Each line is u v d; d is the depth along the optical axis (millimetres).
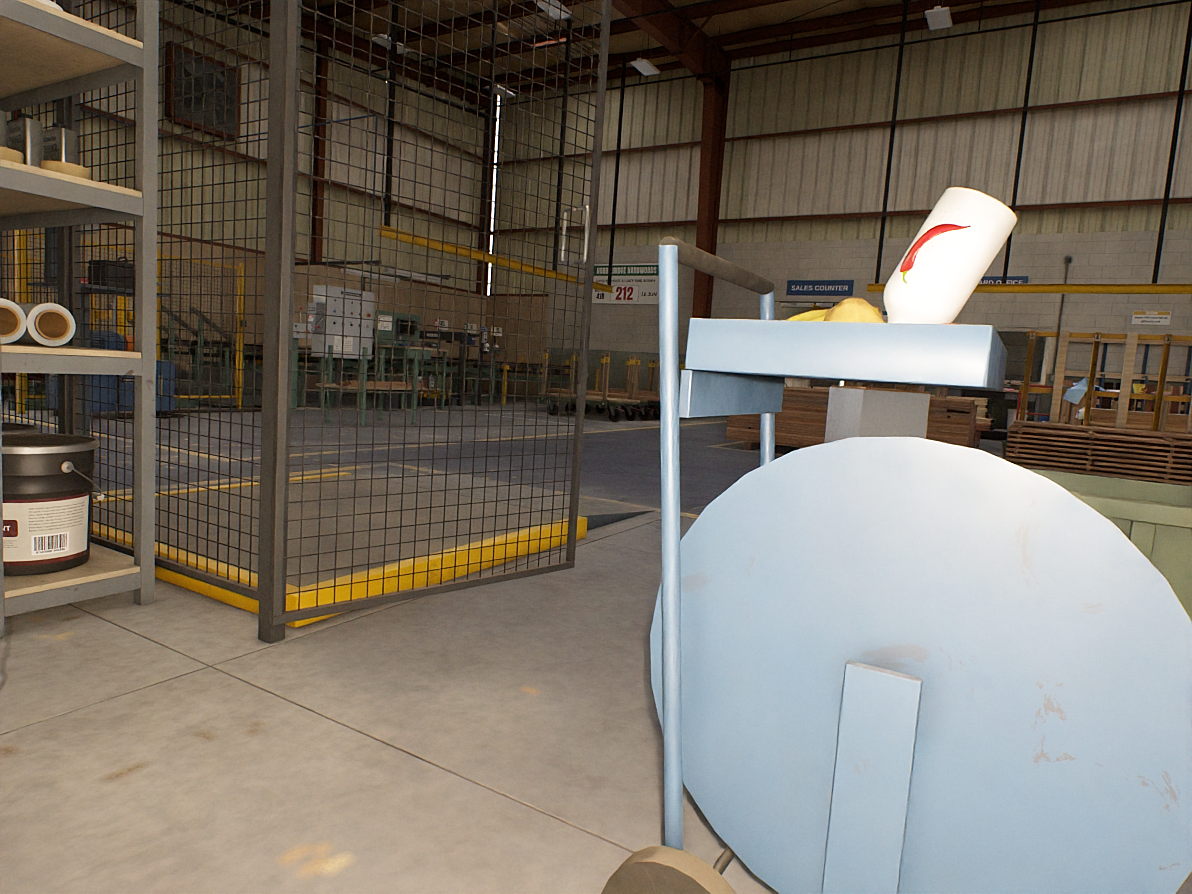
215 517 2994
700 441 8911
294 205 1903
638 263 16661
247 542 2648
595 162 2553
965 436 7164
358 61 14947
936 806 848
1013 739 804
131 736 1478
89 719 1532
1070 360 12593
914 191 13847
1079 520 763
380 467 5188
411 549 2703
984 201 757
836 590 893
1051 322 12704
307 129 14116
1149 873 748
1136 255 12056
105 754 1408
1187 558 1468
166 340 9900
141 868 1112
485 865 1170
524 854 1202
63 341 2191
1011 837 810
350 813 1279
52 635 1943
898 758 814
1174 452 6467
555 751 1530
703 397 957
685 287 16128
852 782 841
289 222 1860
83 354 1997
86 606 2166
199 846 1169
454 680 1835
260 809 1273
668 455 925
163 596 2294
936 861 851
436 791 1360
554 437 8190
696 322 872
